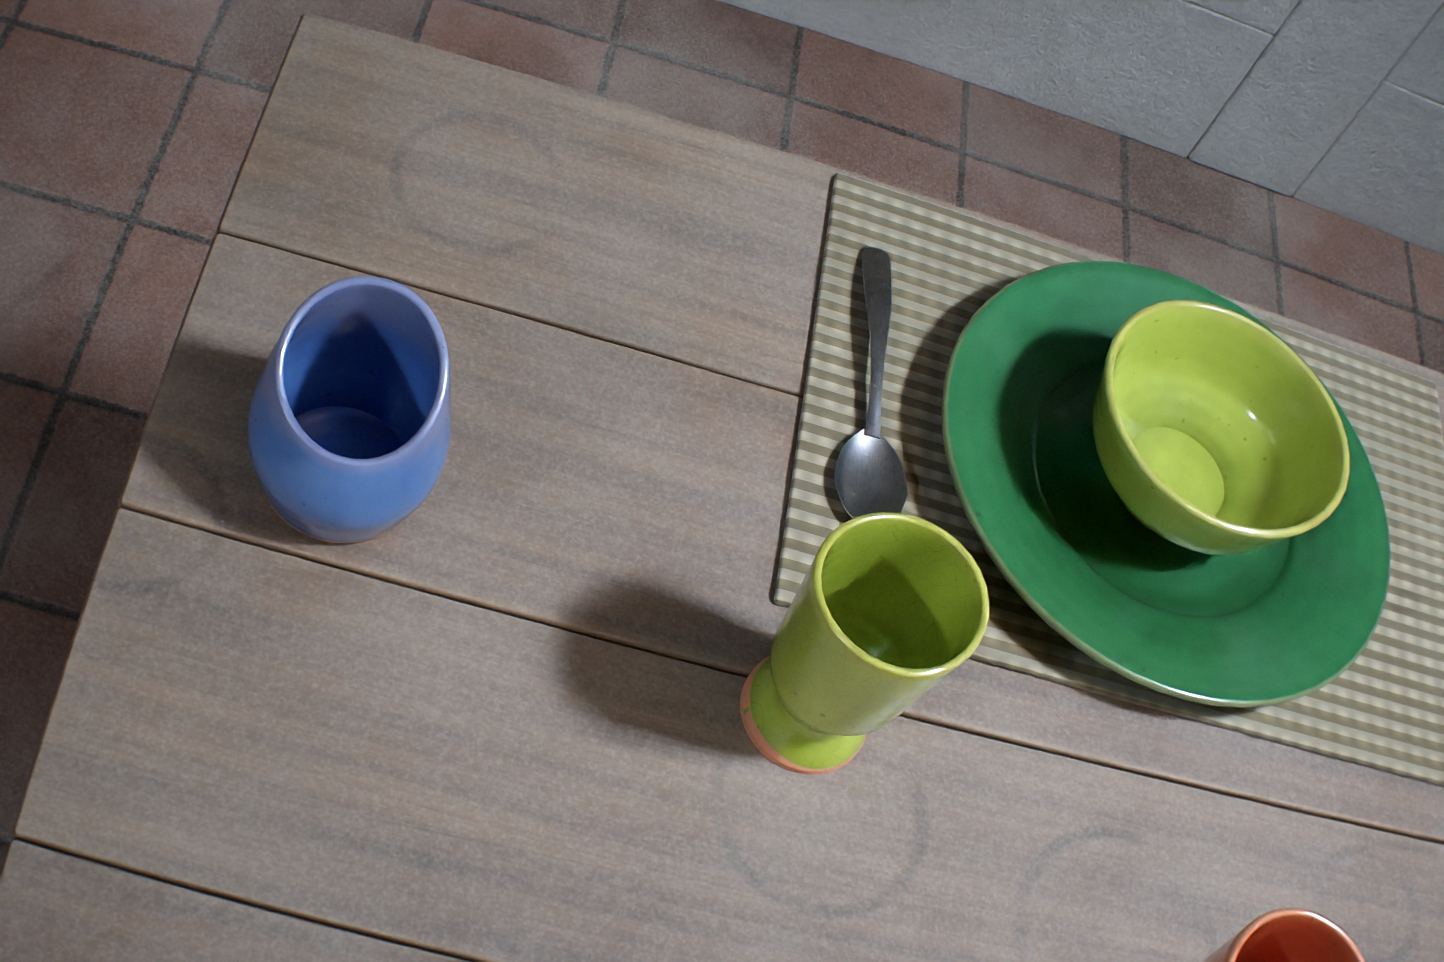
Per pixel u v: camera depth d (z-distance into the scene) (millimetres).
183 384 883
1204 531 919
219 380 890
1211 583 983
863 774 879
